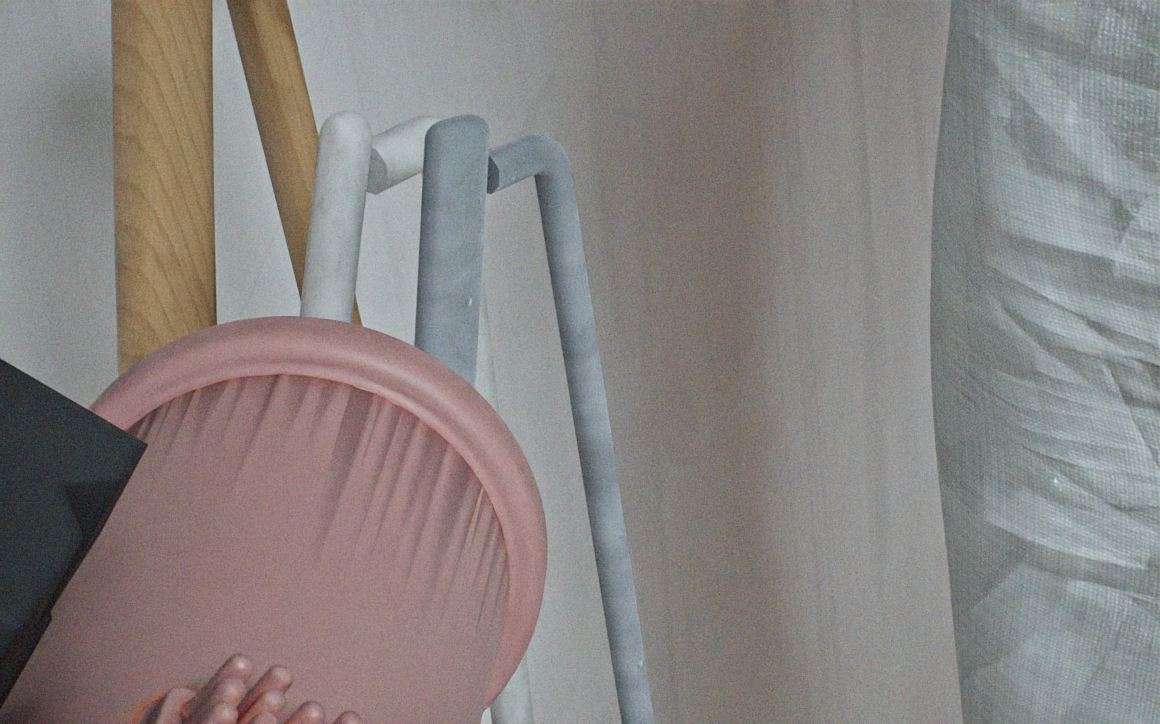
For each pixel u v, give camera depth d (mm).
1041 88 411
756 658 831
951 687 992
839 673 893
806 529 838
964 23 416
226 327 121
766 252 761
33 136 488
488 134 370
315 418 116
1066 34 402
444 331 373
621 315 697
